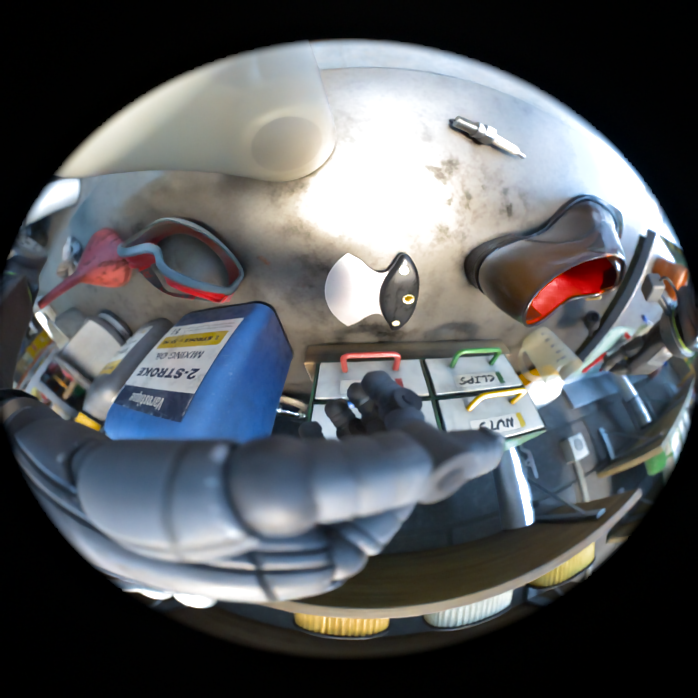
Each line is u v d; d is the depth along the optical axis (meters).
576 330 0.231
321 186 0.129
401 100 0.053
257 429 0.172
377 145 0.096
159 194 0.105
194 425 0.104
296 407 0.371
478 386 0.196
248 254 0.180
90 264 0.106
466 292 0.208
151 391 0.122
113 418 0.099
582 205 0.071
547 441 0.343
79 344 0.153
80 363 0.149
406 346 0.269
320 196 0.137
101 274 0.128
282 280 0.207
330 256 0.185
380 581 0.118
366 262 0.190
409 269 0.174
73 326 0.184
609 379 0.385
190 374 0.136
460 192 0.121
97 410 0.128
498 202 0.119
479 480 0.326
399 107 0.060
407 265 0.172
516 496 0.180
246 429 0.153
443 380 0.209
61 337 0.197
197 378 0.132
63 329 0.156
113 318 0.227
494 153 0.079
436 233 0.158
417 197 0.132
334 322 0.254
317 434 0.085
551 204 0.099
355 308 0.222
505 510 0.177
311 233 0.166
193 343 0.170
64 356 0.123
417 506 0.310
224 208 0.137
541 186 0.088
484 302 0.216
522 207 0.115
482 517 0.255
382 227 0.159
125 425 0.095
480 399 0.156
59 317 0.151
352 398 0.083
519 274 0.111
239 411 0.148
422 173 0.113
